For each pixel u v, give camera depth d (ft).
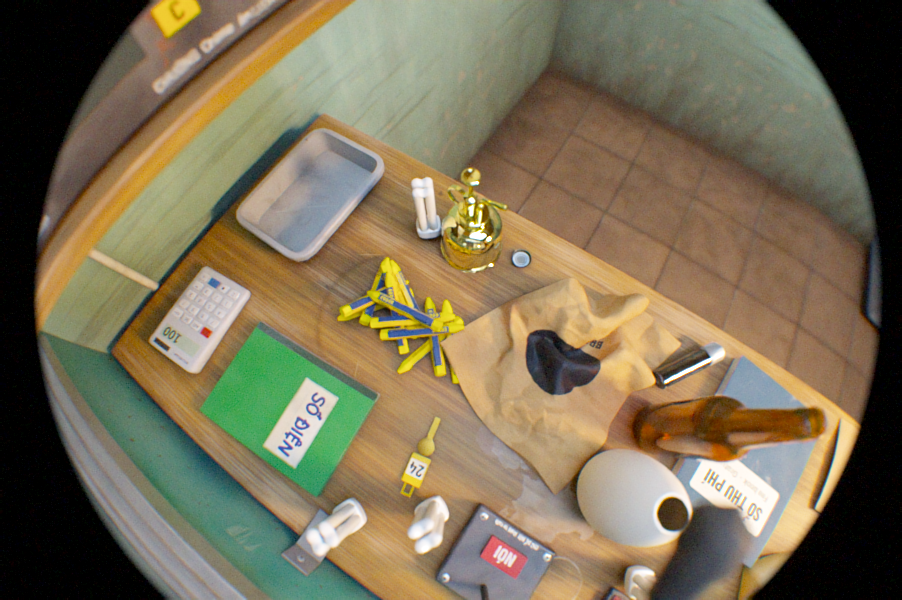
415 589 1.369
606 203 4.874
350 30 2.098
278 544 1.346
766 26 3.449
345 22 2.029
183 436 1.610
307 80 2.048
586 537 1.431
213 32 0.765
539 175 5.031
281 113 2.023
